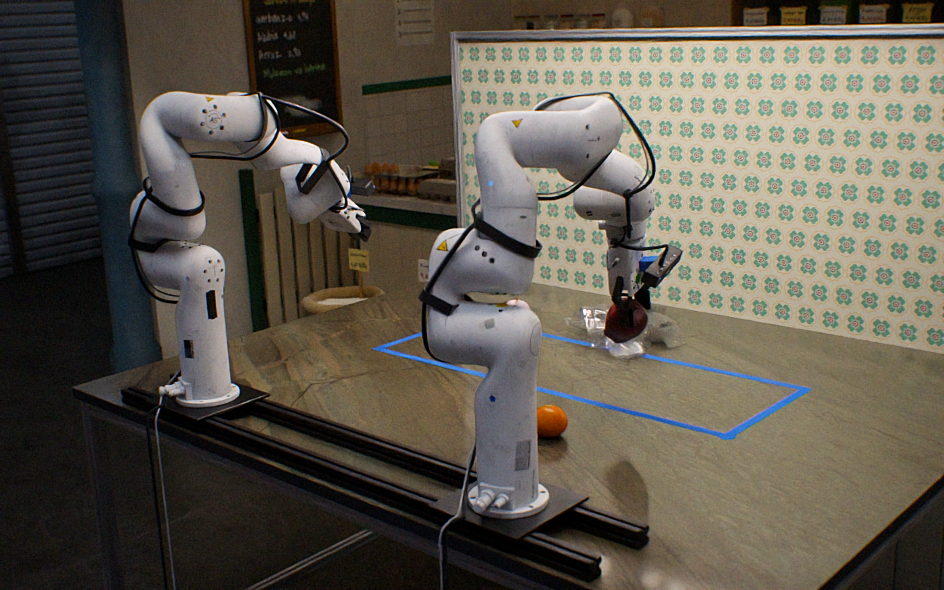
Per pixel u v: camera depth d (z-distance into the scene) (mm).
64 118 7628
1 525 3828
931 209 2400
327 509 1933
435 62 6113
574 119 1617
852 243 2536
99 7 4548
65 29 7534
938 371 2339
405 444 2070
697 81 2714
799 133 2566
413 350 2626
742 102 2646
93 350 5781
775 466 1909
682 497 1807
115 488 4088
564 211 3077
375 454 2007
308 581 3370
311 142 5529
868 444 1984
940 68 2326
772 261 2681
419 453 1953
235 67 5125
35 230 7573
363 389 2375
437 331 1662
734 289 2768
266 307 5371
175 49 4874
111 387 2454
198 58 4969
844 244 2549
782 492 1810
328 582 3360
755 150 2649
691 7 5757
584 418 2161
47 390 5192
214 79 5048
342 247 5662
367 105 5772
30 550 3639
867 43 2417
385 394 2339
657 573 1574
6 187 7338
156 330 5030
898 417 2101
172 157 2077
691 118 2747
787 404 2190
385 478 1851
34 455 4428
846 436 2023
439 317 1662
